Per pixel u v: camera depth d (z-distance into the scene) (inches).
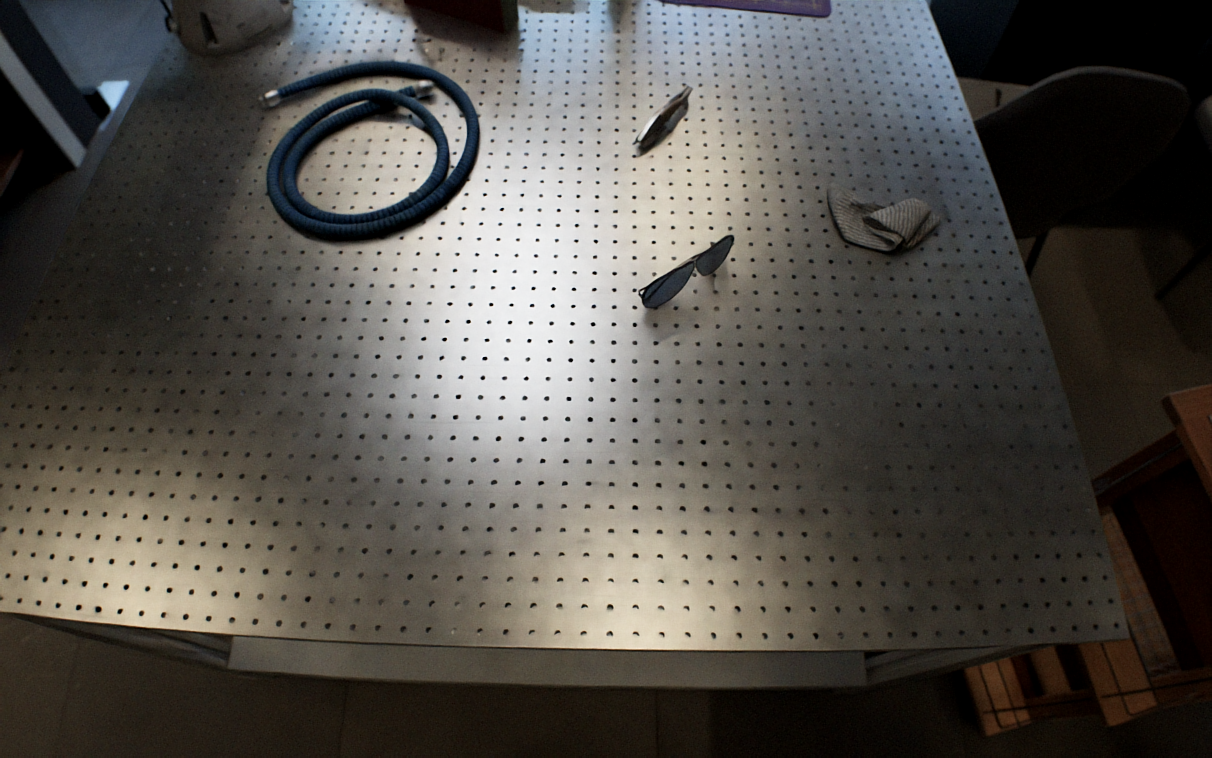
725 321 33.01
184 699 55.79
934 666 38.93
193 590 26.88
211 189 36.64
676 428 30.35
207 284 33.66
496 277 34.03
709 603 26.87
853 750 55.06
